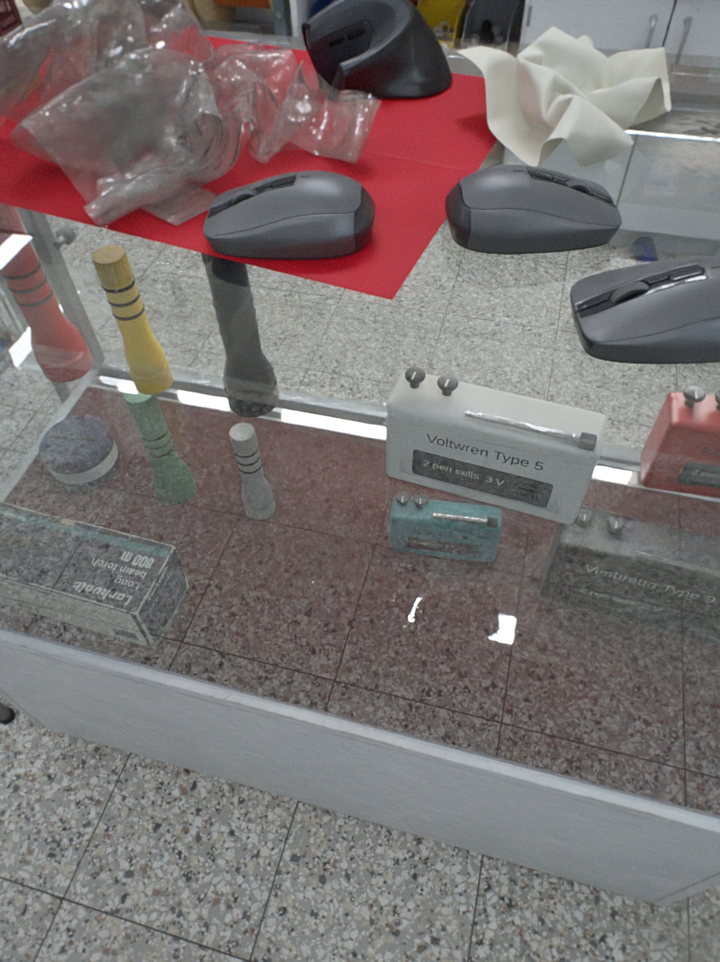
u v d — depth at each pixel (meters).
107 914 1.014
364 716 0.725
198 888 1.032
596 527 0.723
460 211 0.391
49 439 0.906
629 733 0.707
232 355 0.620
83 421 0.925
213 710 0.783
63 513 0.903
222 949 0.983
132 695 0.825
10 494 0.925
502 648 0.769
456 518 0.783
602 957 0.966
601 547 0.707
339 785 0.897
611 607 0.770
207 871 1.045
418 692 0.740
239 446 0.780
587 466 0.517
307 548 0.858
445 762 0.705
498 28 1.796
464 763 0.694
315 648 0.775
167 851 1.064
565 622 0.786
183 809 1.101
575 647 0.767
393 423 0.558
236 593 0.821
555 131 0.427
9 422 1.650
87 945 0.991
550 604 0.801
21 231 0.598
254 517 0.882
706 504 0.884
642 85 0.449
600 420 0.527
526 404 0.540
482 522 0.780
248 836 1.074
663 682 0.740
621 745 0.700
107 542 0.764
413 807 0.883
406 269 0.394
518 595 0.810
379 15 0.508
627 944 0.975
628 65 0.492
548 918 0.996
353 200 0.388
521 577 0.824
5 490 0.929
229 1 2.015
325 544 0.861
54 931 1.003
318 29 0.502
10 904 1.025
